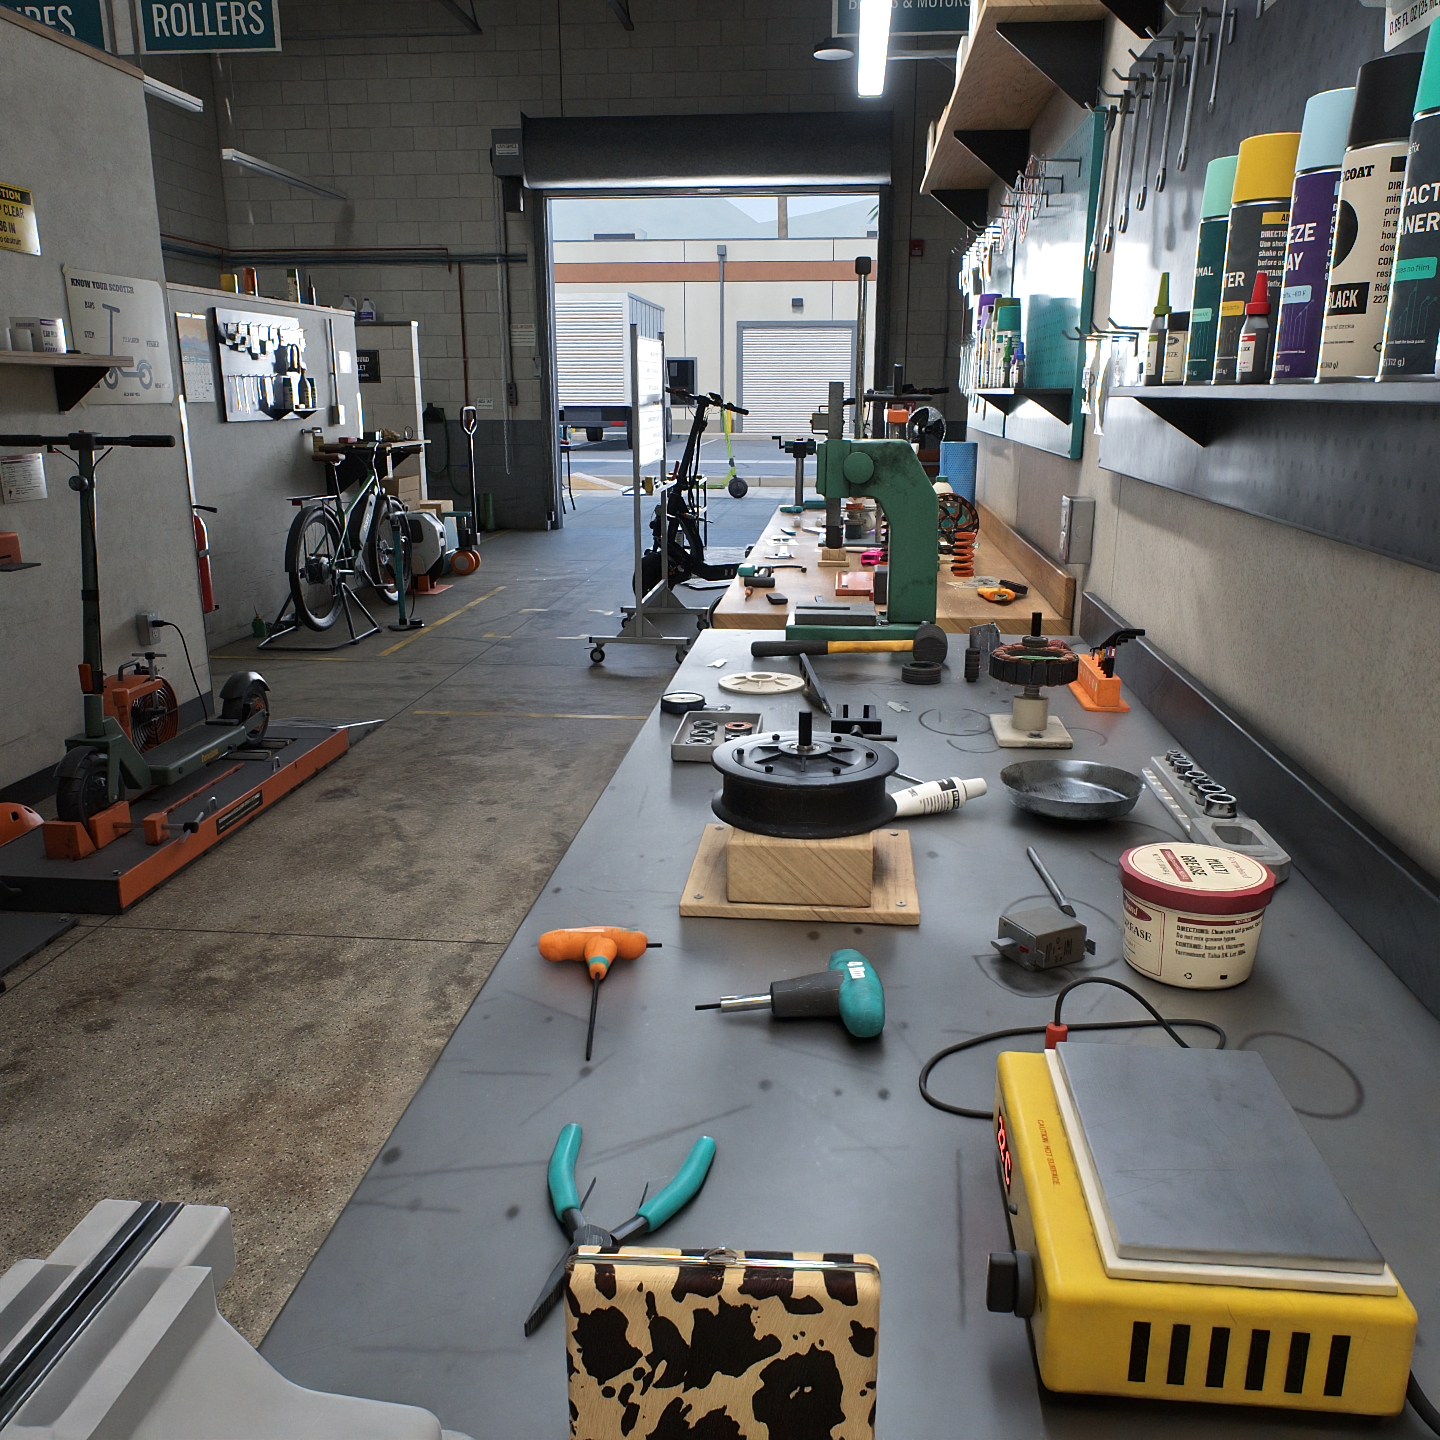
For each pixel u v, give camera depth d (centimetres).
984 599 260.2
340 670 604.0
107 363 405.5
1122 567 197.2
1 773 392.3
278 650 650.2
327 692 560.0
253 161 959.9
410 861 359.3
